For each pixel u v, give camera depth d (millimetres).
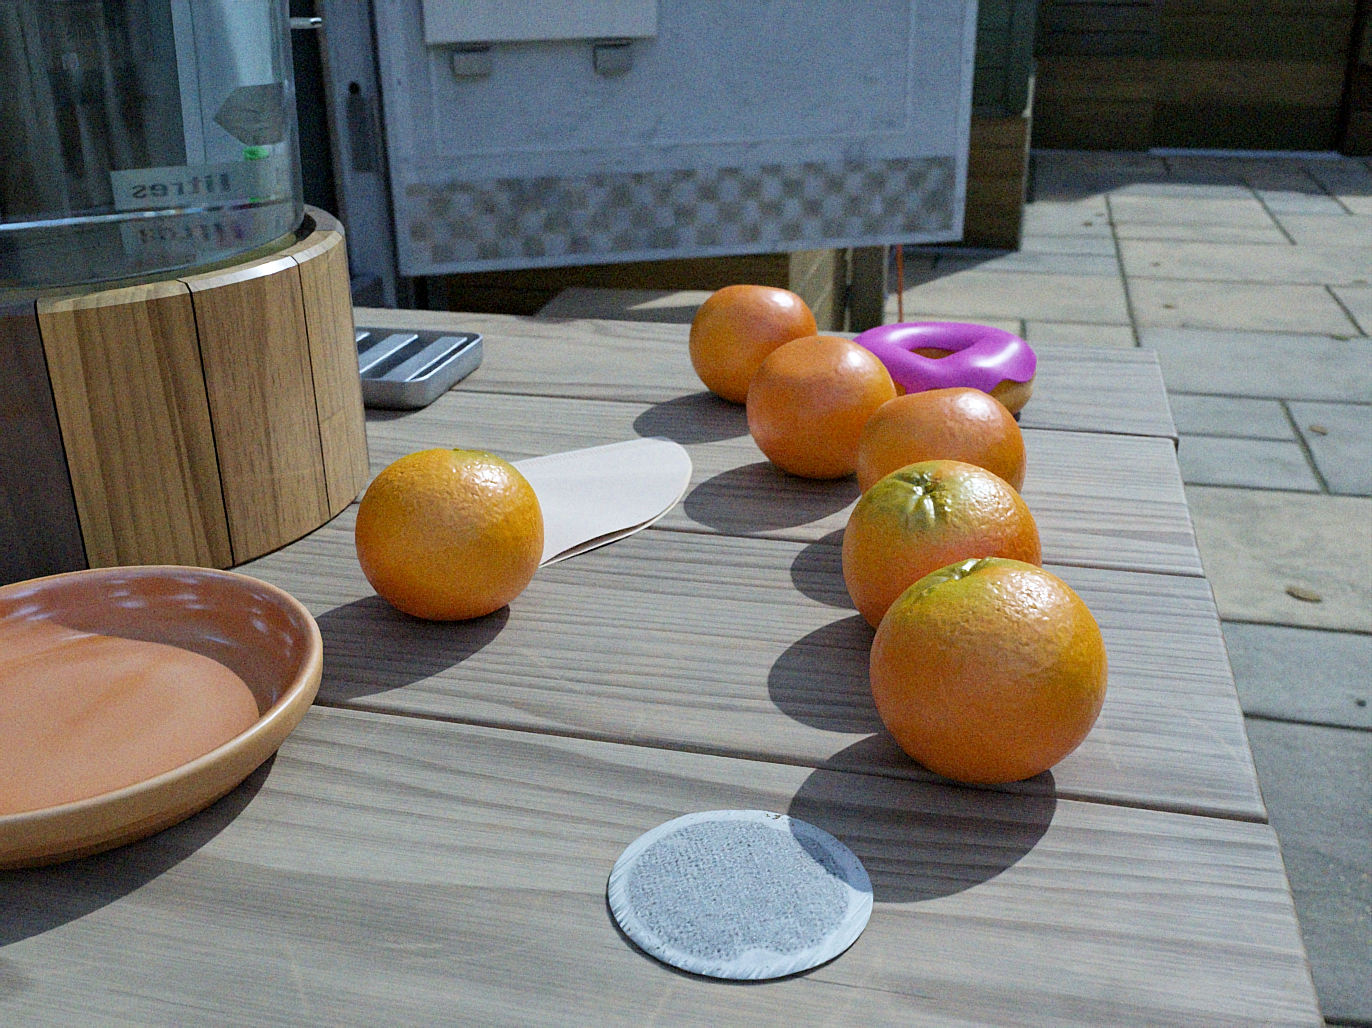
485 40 2100
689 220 2307
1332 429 2980
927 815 393
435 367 807
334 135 2242
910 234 2407
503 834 388
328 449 589
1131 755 420
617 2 2122
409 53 2108
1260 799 398
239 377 535
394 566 480
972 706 377
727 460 661
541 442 689
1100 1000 324
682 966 335
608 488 624
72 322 489
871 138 2326
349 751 429
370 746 431
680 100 2229
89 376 498
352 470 615
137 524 525
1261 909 353
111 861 379
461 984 332
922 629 389
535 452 676
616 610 516
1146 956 338
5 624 475
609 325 894
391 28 2087
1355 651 2068
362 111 2170
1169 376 3351
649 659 481
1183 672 466
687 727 439
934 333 737
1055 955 339
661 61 2199
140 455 517
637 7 2132
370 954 343
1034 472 641
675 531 588
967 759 385
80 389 498
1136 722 437
